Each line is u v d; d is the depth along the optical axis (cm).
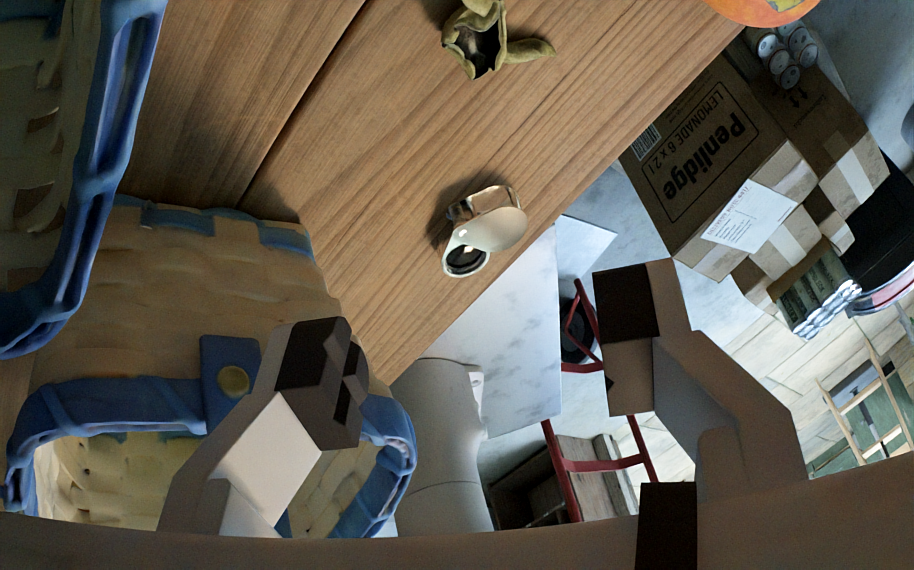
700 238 112.3
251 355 17.5
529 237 31.7
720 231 111.9
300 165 24.6
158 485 29.4
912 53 151.8
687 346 8.4
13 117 13.0
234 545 7.2
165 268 19.7
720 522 5.7
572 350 192.7
